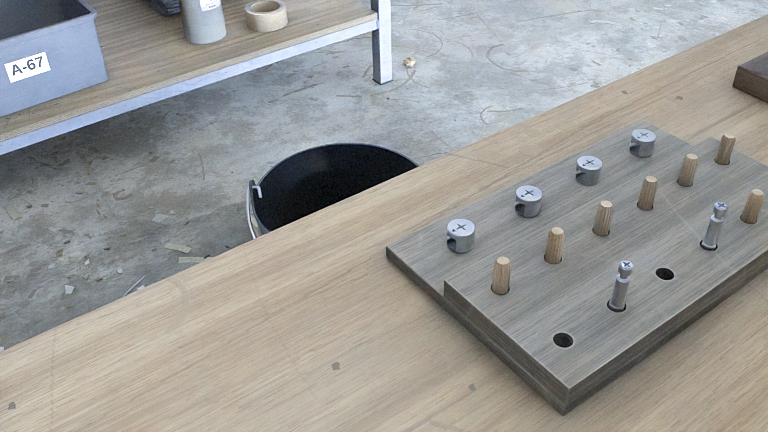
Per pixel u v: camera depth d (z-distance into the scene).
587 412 0.330
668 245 0.386
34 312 1.473
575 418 0.328
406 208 0.447
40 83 1.658
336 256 0.415
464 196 0.455
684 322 0.361
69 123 1.666
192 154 1.901
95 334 0.372
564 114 0.527
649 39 2.366
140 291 0.396
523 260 0.380
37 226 1.686
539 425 0.326
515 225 0.420
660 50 2.306
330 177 1.539
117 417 0.333
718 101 0.538
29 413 0.335
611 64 2.237
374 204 0.451
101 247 1.625
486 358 0.356
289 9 2.055
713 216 0.375
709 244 0.382
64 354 0.362
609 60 2.257
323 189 1.548
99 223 1.690
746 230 0.394
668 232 0.394
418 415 0.331
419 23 2.483
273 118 2.029
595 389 0.335
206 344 0.366
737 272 0.371
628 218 0.404
